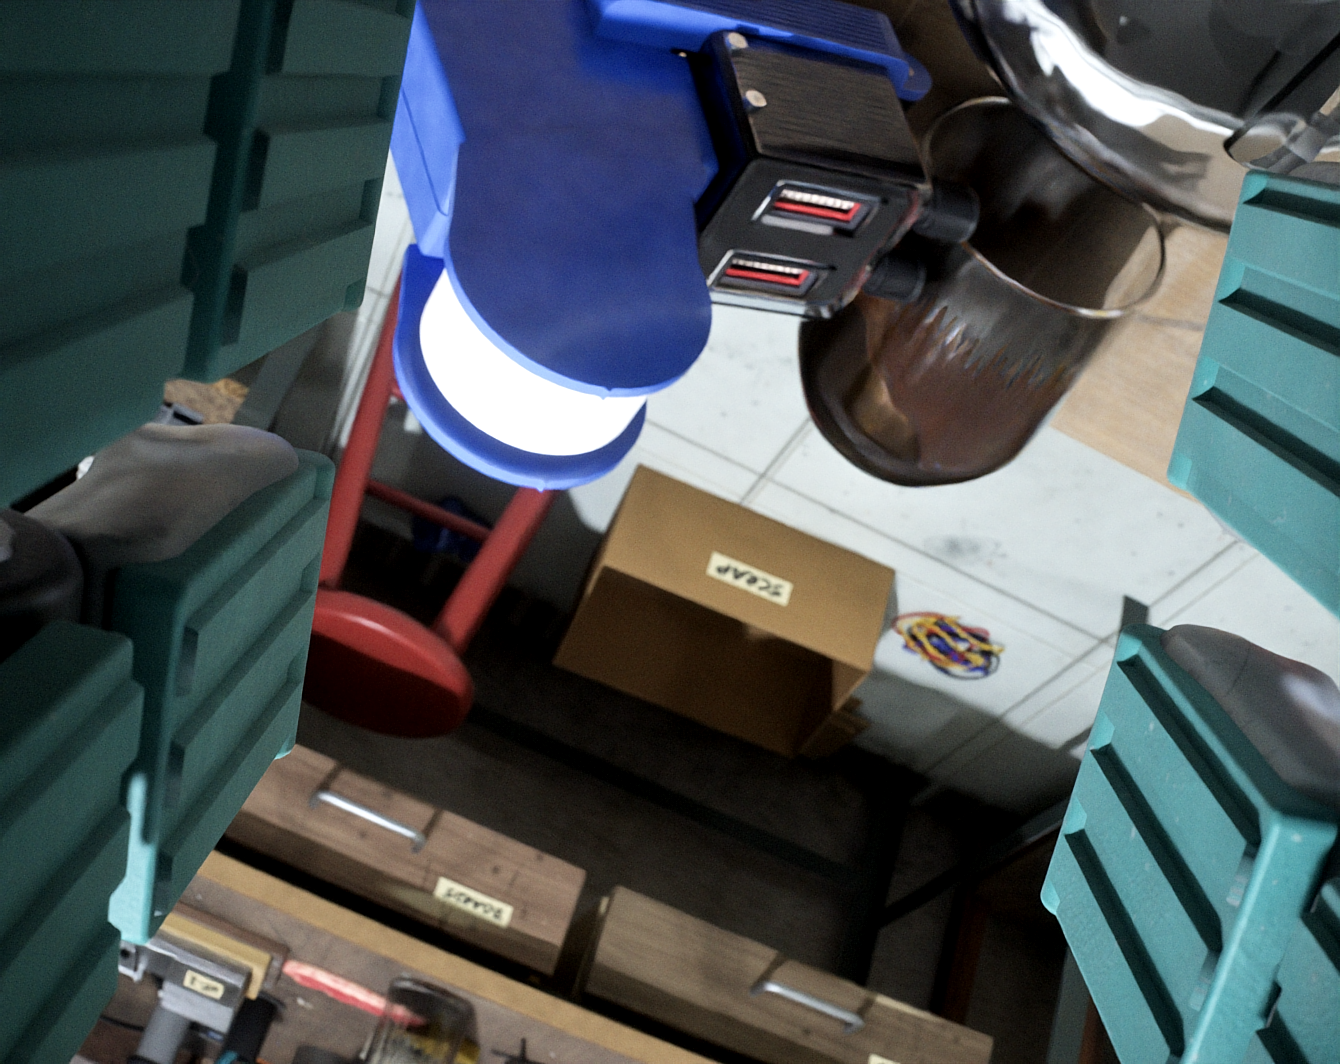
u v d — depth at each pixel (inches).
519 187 13.92
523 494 72.01
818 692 89.39
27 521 2.90
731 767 99.91
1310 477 3.00
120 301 2.22
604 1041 58.11
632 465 83.11
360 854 59.93
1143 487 73.51
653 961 61.96
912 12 18.25
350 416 86.65
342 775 61.10
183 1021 66.51
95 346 2.08
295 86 2.86
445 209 14.38
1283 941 2.98
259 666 3.47
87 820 2.54
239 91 2.64
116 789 2.67
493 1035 60.90
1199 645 3.68
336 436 88.50
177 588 2.88
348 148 3.26
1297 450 3.14
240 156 2.67
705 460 81.13
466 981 57.41
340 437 88.47
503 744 95.40
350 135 3.25
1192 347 21.05
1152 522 75.23
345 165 3.27
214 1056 71.63
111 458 3.50
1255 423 3.38
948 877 88.07
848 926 95.39
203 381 2.78
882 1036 63.73
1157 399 22.00
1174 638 3.77
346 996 61.03
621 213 14.29
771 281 16.88
